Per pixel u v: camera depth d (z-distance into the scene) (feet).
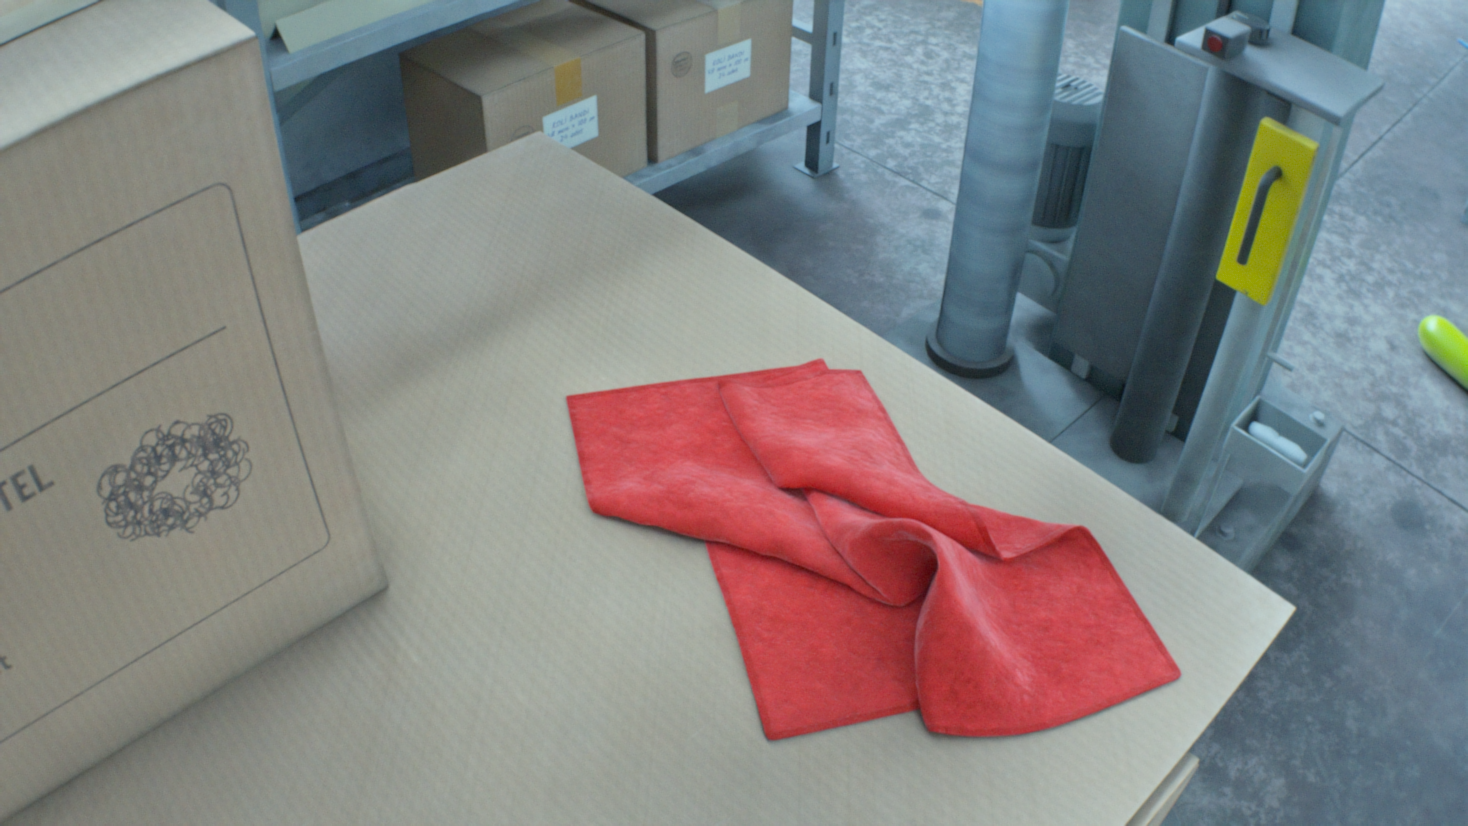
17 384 1.367
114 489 1.576
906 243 6.435
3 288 1.286
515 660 2.045
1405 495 5.009
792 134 7.345
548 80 5.224
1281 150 3.085
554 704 1.979
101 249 1.380
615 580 2.195
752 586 2.188
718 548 2.257
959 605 2.005
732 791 1.860
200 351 1.587
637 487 2.340
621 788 1.859
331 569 2.016
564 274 2.926
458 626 2.095
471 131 5.193
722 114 6.200
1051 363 4.946
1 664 1.538
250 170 1.501
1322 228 6.825
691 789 1.862
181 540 1.723
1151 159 4.052
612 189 3.241
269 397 1.727
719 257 2.997
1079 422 4.665
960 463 2.454
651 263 2.967
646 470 2.403
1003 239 4.428
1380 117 8.254
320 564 1.990
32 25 1.489
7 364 1.341
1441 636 4.348
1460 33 10.267
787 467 2.346
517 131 5.248
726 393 2.534
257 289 1.612
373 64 5.925
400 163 6.345
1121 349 4.587
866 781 1.877
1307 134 3.106
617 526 2.299
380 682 1.988
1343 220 6.926
